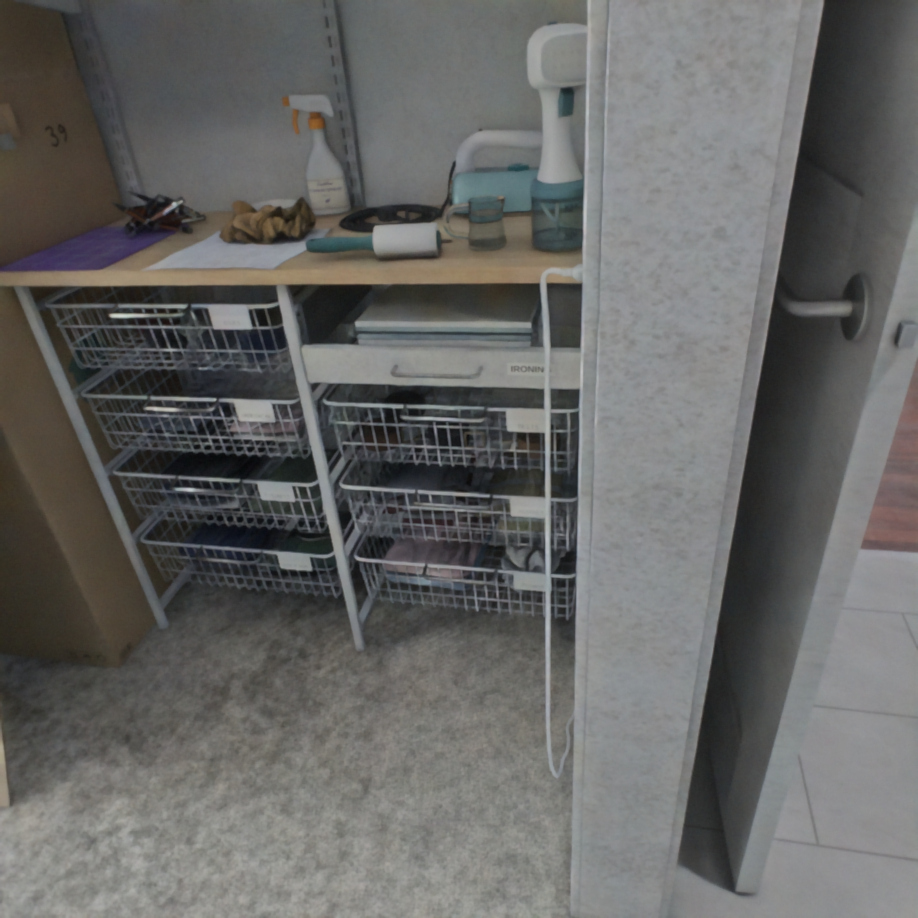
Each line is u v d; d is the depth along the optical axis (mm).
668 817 928
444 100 1373
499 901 1160
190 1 1370
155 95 1482
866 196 655
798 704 884
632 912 1078
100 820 1335
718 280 543
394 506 1410
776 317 964
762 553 1020
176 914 1181
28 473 1370
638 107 491
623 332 581
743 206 511
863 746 1349
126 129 1535
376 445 1343
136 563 1651
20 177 1320
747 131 485
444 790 1336
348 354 1214
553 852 1222
